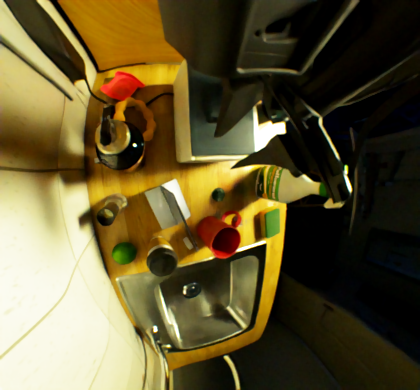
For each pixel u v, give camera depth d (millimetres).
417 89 51
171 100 357
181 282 635
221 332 611
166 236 406
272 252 568
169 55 287
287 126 1667
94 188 324
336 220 2533
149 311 416
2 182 81
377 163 1464
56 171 164
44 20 114
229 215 468
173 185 384
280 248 583
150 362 331
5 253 78
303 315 1340
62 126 161
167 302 625
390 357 742
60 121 149
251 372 1044
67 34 168
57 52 118
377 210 1656
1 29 101
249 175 473
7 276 79
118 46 195
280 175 393
